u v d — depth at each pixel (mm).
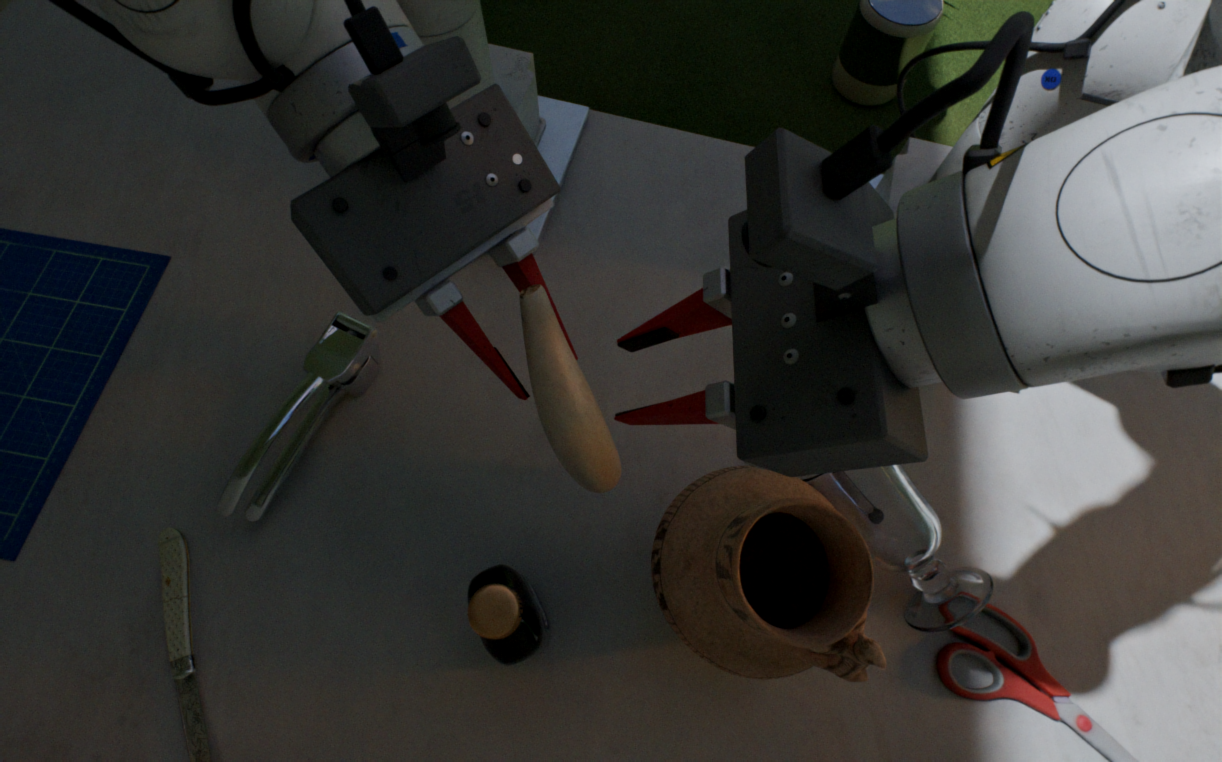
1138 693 486
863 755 469
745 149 685
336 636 498
